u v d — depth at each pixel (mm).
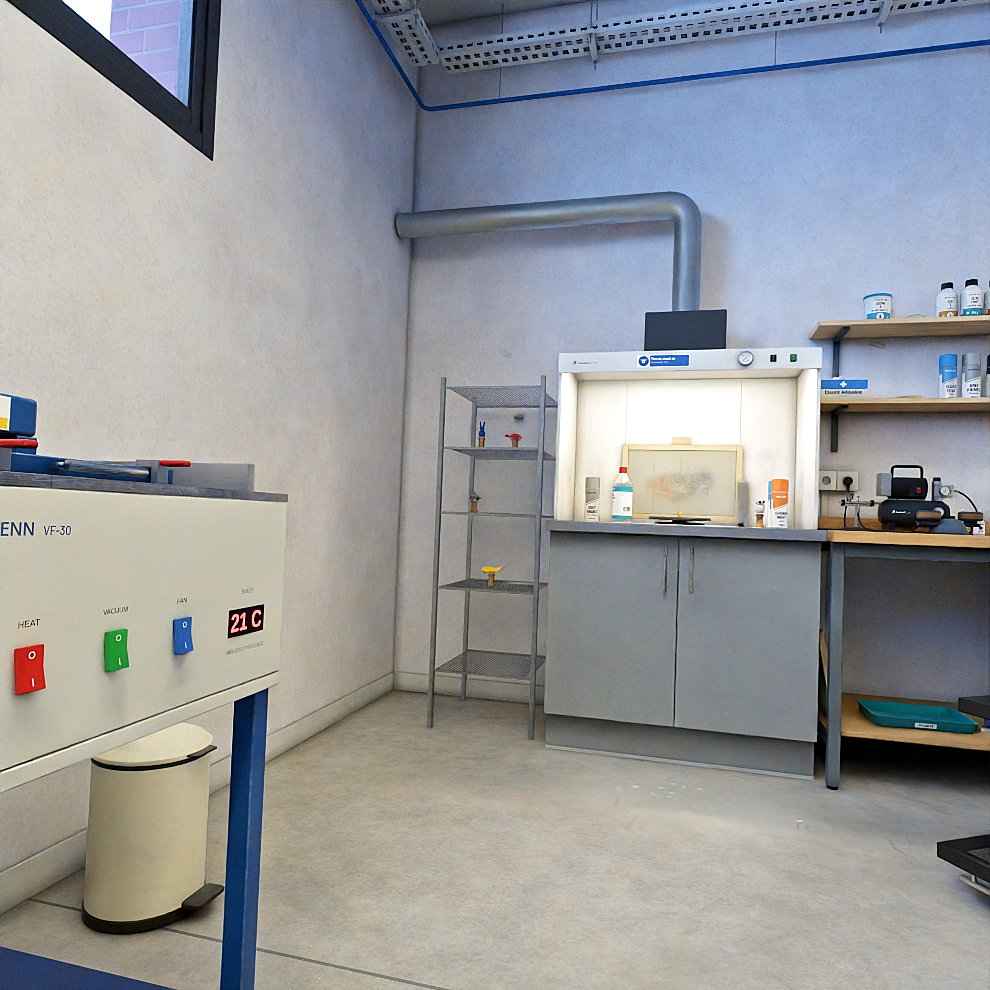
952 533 2427
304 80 2621
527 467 3477
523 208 3295
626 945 1486
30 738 632
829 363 3145
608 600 2663
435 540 2997
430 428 3616
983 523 2608
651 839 1991
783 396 3061
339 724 2967
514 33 3320
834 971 1424
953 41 3072
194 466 996
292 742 2653
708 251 3299
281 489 2546
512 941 1485
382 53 3275
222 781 2245
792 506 3033
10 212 1497
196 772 1552
